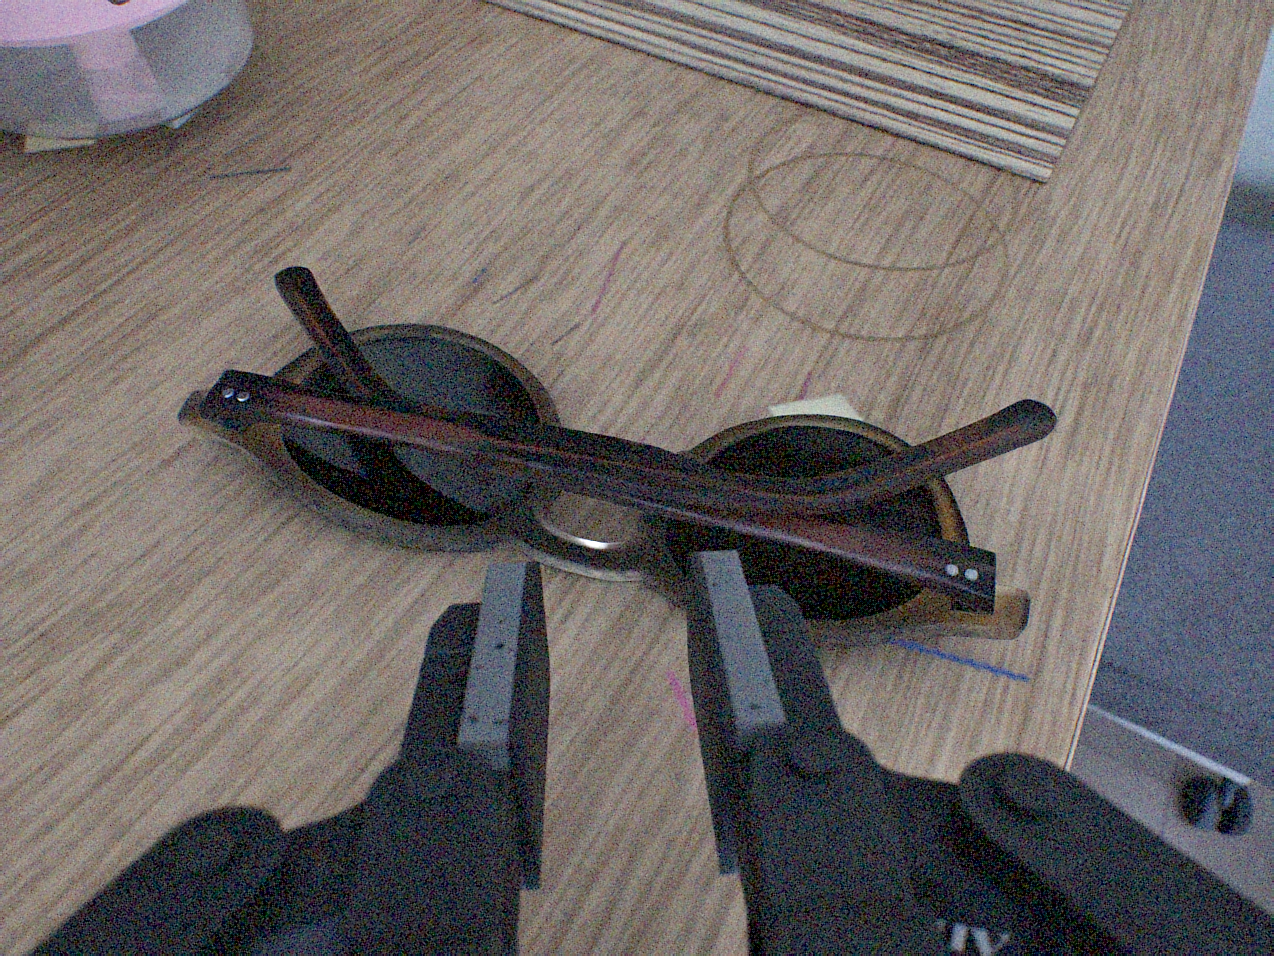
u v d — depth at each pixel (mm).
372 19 292
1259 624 493
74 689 161
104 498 184
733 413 202
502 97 269
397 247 230
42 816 148
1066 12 306
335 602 172
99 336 209
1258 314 620
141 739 156
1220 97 281
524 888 104
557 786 154
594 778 155
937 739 160
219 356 207
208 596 172
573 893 144
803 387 207
